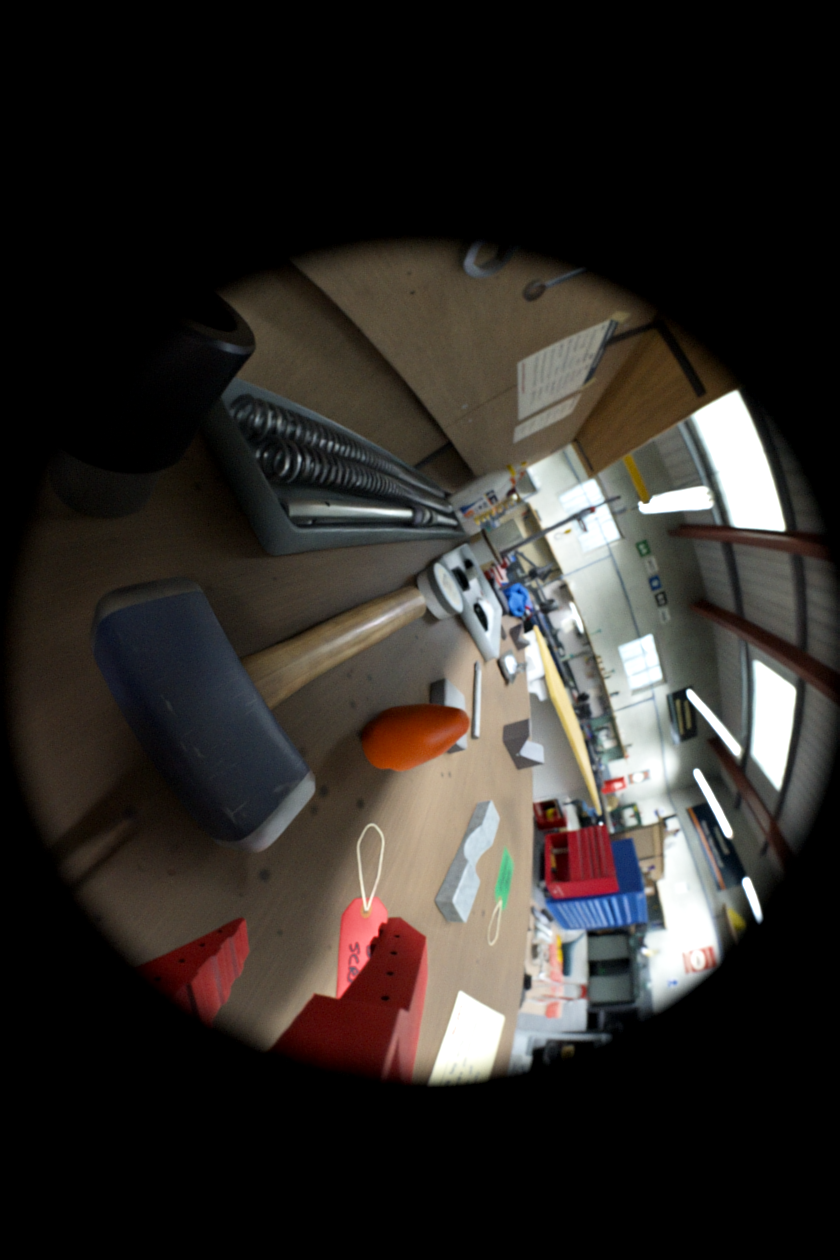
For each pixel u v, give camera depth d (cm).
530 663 156.9
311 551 20.6
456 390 35.9
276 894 9.6
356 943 11.0
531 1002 154.5
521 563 469.6
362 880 13.4
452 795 24.4
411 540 39.7
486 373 33.7
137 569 9.4
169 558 10.9
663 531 368.1
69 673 6.3
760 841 313.1
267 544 16.1
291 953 8.5
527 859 33.5
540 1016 154.8
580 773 185.8
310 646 13.7
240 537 15.1
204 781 6.7
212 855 8.4
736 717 383.3
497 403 45.5
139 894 5.6
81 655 6.8
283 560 17.8
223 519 14.4
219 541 13.8
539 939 212.6
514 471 68.3
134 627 6.2
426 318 19.2
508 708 51.5
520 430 65.9
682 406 35.9
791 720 212.0
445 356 26.7
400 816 18.0
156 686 6.4
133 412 5.1
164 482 11.3
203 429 13.9
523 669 56.6
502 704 49.0
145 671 6.2
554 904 254.4
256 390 16.7
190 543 12.1
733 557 268.2
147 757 7.9
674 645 434.2
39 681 5.3
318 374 24.7
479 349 27.2
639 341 33.1
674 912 336.3
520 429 65.0
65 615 6.5
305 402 28.3
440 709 16.2
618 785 582.2
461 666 38.5
